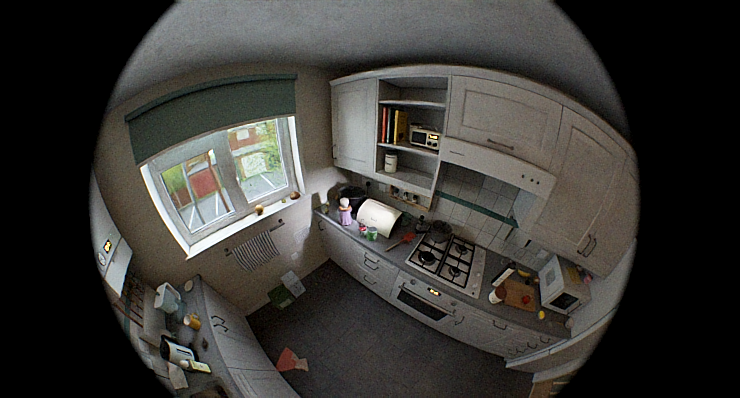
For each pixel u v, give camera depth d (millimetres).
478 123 553
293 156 1233
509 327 488
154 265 301
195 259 630
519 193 695
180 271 507
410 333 1128
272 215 1118
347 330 1178
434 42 457
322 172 1434
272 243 1145
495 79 385
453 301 751
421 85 811
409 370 775
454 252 1015
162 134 281
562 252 354
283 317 1205
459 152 590
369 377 739
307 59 736
